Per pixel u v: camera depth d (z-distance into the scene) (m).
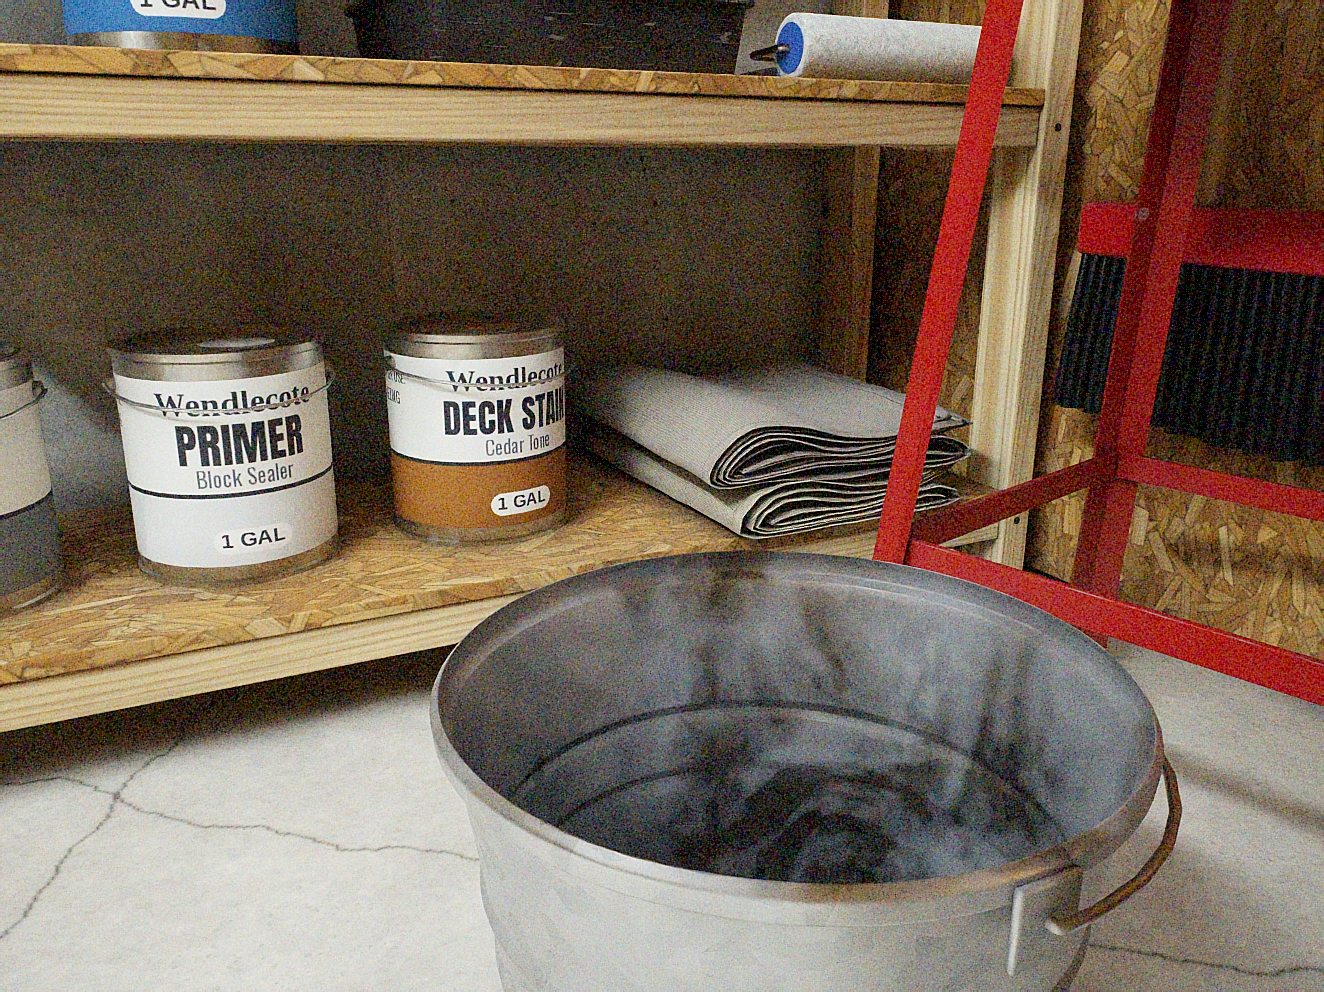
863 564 0.562
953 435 1.330
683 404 1.069
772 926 0.318
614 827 0.562
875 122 0.965
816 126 0.939
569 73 0.826
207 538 0.875
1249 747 0.887
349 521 1.049
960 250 0.656
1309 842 0.764
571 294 1.259
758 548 1.024
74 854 0.744
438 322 1.034
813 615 0.568
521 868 0.362
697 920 0.323
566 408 1.293
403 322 1.020
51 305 1.024
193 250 1.067
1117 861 0.742
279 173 1.084
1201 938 0.669
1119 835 0.341
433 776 0.839
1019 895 0.314
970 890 0.311
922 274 1.343
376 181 1.128
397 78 0.771
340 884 0.714
